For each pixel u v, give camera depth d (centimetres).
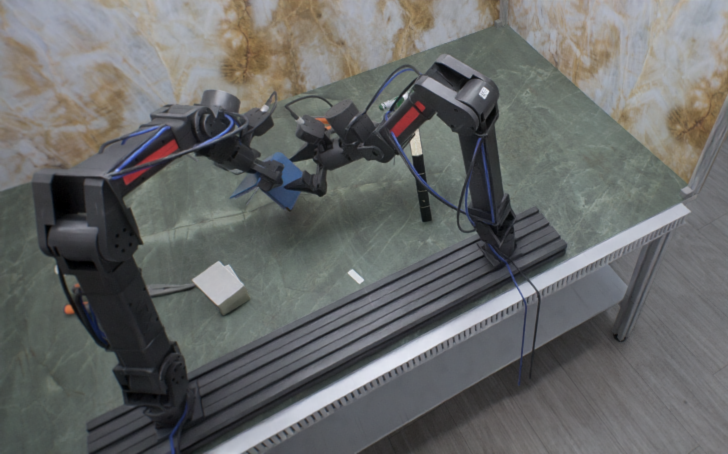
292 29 141.9
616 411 169.5
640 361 179.2
